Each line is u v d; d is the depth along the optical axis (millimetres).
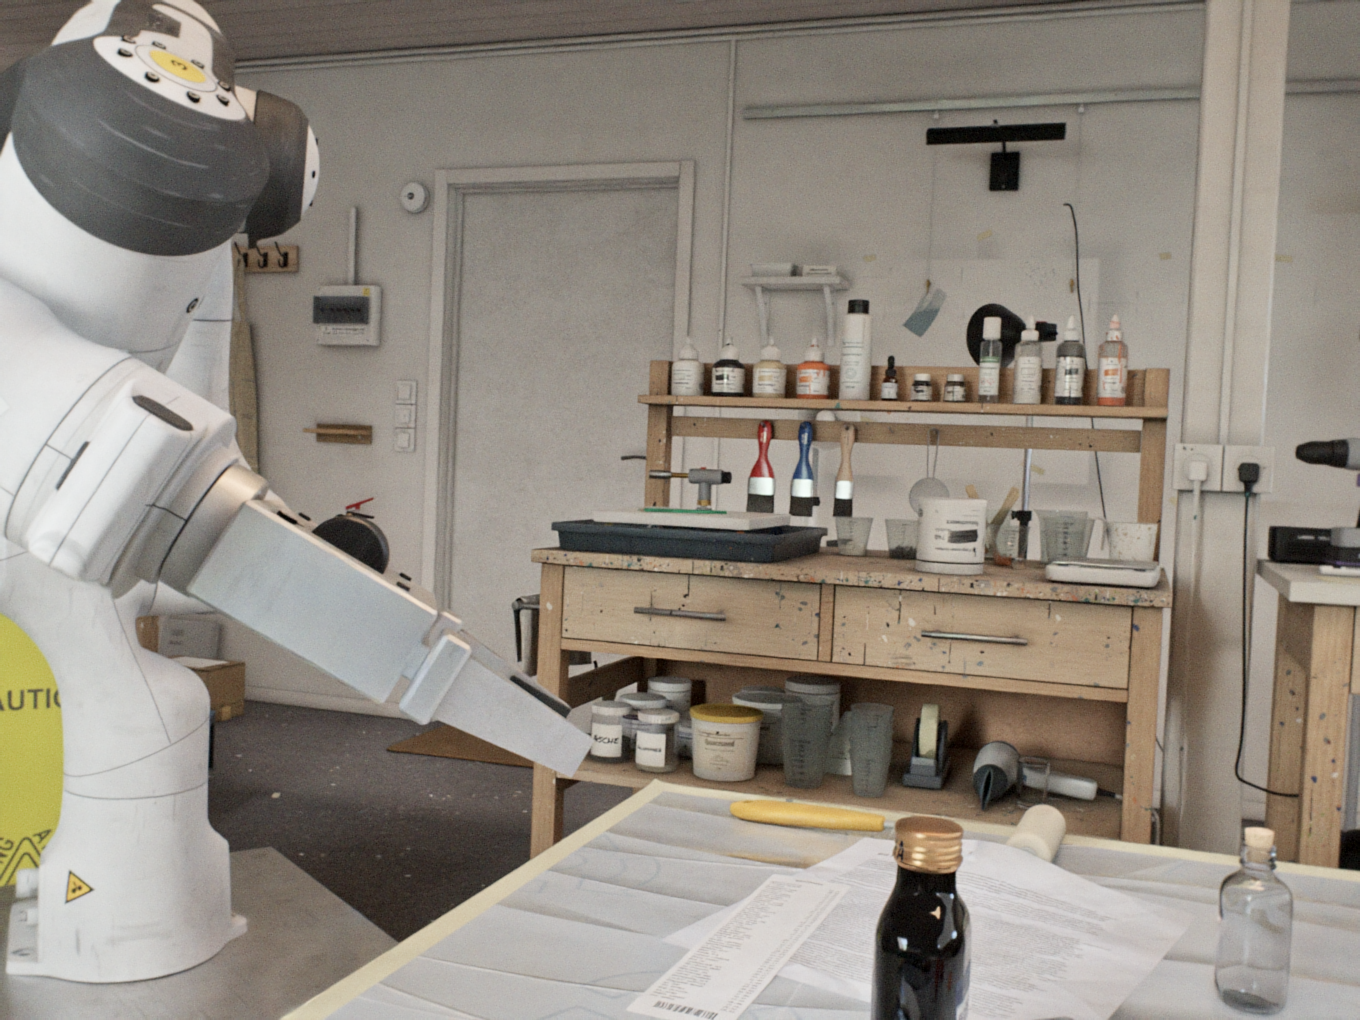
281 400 5102
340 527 530
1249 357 2418
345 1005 710
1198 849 2468
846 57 4348
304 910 1196
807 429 2776
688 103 4531
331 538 529
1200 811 2465
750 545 2299
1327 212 3891
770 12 4314
